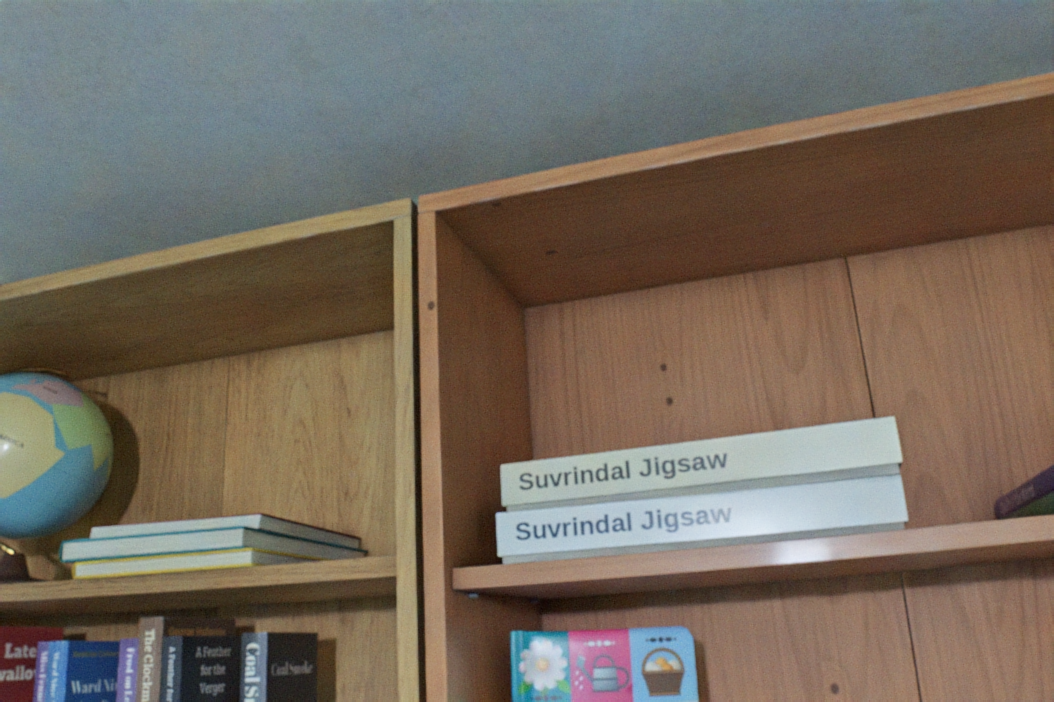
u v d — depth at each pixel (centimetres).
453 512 78.1
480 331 92.6
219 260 92.5
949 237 96.5
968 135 76.1
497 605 85.5
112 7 78.1
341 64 88.2
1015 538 63.4
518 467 78.5
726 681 91.2
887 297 97.5
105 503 121.0
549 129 101.6
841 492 69.8
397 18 82.1
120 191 109.2
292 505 112.2
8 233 117.9
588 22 84.1
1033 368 90.9
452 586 75.5
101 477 109.6
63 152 100.0
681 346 103.0
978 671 84.5
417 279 84.6
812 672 89.0
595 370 105.3
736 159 78.3
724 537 71.3
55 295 98.7
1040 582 85.1
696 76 93.2
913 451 92.2
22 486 101.1
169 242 123.4
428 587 74.0
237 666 97.2
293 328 112.9
